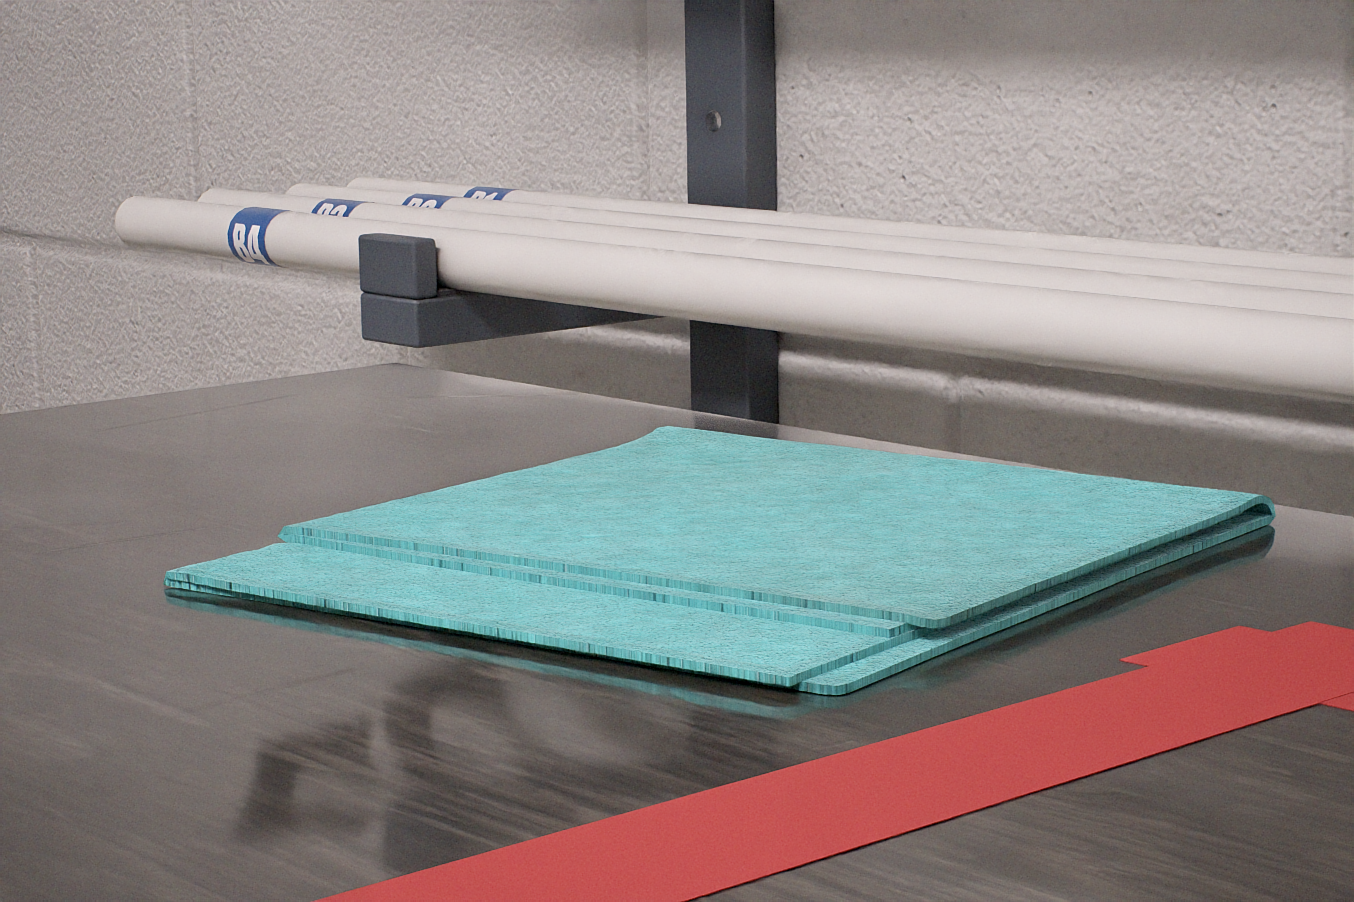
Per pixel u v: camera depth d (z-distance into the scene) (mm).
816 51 1227
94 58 1695
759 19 1237
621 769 485
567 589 606
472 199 1289
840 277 972
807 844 441
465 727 513
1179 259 1029
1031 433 1160
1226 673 541
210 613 607
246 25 1565
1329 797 463
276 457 797
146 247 1322
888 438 1223
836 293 968
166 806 468
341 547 650
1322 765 481
